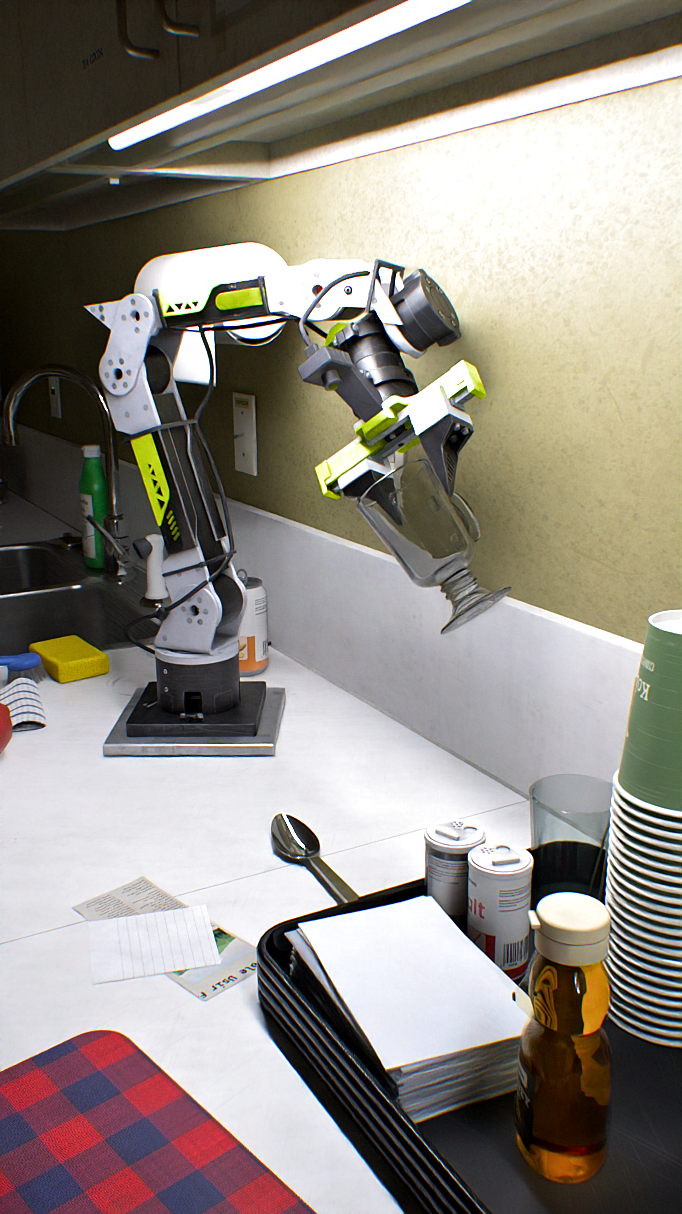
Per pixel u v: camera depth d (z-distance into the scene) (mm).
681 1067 670
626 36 833
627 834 681
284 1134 627
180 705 1196
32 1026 724
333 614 1366
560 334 955
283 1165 604
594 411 930
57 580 2151
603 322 906
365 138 1176
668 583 882
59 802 1056
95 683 1396
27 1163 605
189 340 1351
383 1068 624
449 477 970
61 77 1113
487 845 769
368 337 1029
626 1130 619
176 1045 704
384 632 1259
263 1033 715
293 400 1427
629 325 881
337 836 983
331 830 994
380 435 1008
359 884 900
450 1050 621
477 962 704
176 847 965
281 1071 679
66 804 1052
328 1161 606
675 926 670
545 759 1024
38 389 2604
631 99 846
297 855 946
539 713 1023
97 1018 731
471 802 1049
